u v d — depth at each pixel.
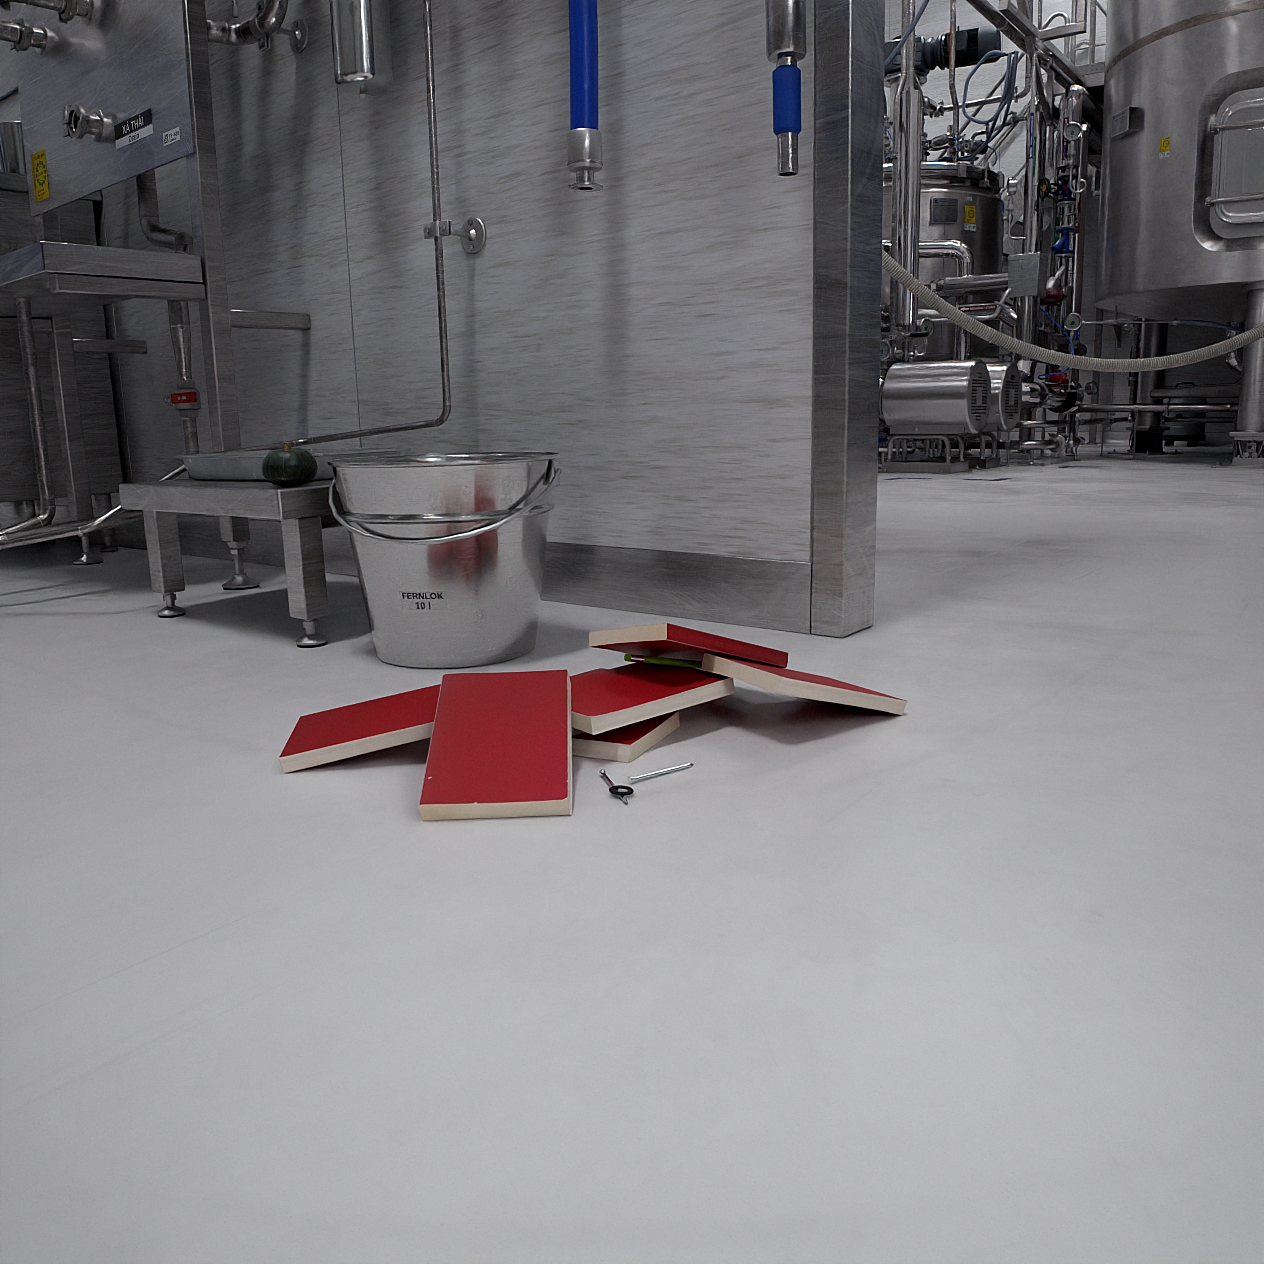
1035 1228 0.363
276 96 1.874
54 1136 0.422
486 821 0.763
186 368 1.926
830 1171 0.398
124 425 2.483
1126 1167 0.391
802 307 1.289
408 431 1.811
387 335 1.799
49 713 1.076
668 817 0.762
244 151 1.968
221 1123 0.432
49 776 0.877
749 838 0.721
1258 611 1.457
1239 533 2.359
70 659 1.331
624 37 1.376
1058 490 3.677
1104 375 8.264
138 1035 0.496
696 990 0.530
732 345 1.364
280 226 1.938
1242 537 2.286
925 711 1.012
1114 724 0.953
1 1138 0.420
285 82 1.850
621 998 0.525
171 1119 0.434
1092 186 7.321
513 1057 0.477
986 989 0.522
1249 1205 0.367
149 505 1.507
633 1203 0.384
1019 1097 0.437
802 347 1.300
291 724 1.019
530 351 1.593
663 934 0.590
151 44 1.719
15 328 2.106
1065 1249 0.353
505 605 1.235
